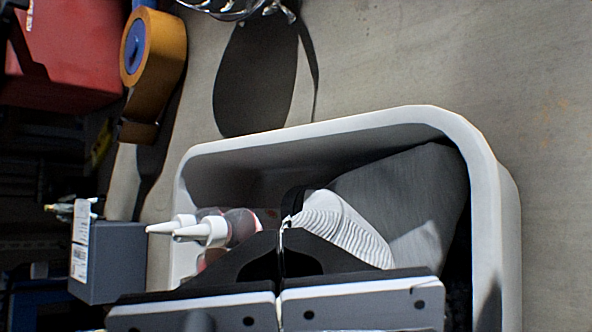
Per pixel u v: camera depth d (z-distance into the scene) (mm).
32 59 602
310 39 377
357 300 107
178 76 552
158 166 599
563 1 227
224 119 477
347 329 109
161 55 525
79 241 597
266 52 426
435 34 284
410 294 108
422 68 289
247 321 107
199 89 525
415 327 111
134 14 560
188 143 537
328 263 143
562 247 219
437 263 213
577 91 219
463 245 227
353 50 338
